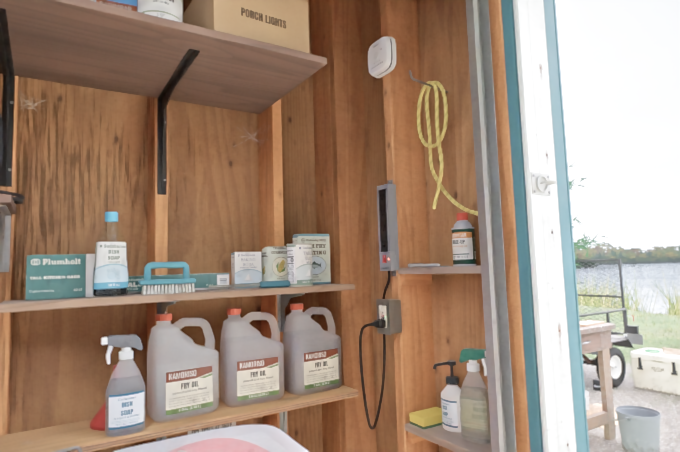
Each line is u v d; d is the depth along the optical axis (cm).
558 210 117.6
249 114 184.0
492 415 107.0
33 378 139.4
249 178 181.5
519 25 113.5
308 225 193.3
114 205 155.4
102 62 125.3
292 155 192.4
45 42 113.7
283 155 190.2
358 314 181.0
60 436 120.8
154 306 146.8
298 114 195.6
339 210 180.8
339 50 187.9
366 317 182.9
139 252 158.1
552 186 115.0
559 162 119.8
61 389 142.8
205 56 123.9
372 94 187.5
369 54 159.5
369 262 186.1
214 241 172.0
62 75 132.7
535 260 108.5
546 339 107.9
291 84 144.4
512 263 113.1
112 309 152.2
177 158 167.7
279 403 144.0
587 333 332.8
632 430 317.7
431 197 157.6
